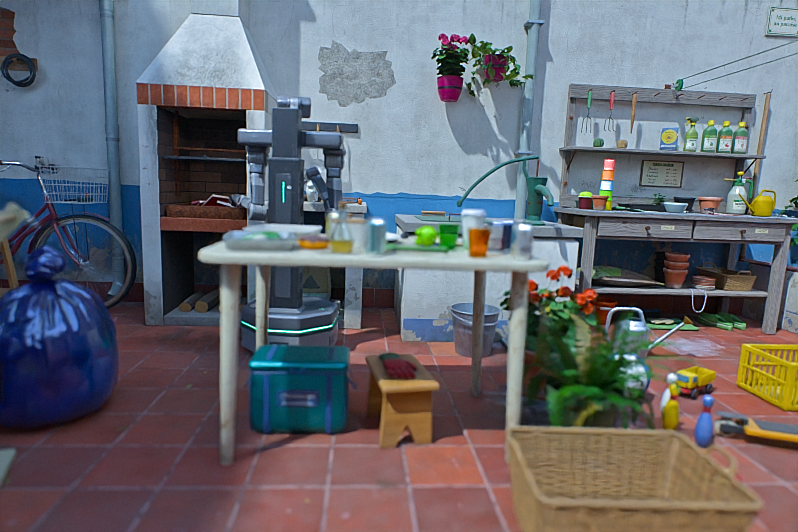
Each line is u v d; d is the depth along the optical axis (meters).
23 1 3.387
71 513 1.380
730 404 2.306
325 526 1.369
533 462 1.473
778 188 3.992
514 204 3.853
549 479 1.475
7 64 3.389
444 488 1.566
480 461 1.731
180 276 3.463
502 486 1.589
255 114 3.022
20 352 1.704
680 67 3.786
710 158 3.912
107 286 3.716
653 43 3.743
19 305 1.775
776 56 3.827
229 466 1.638
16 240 3.292
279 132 2.516
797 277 3.614
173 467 1.621
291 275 2.609
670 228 3.369
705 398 1.867
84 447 1.717
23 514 1.367
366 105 3.658
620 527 1.147
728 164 3.930
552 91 3.742
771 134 3.919
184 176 3.480
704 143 3.740
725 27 3.765
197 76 3.001
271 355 1.868
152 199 3.054
